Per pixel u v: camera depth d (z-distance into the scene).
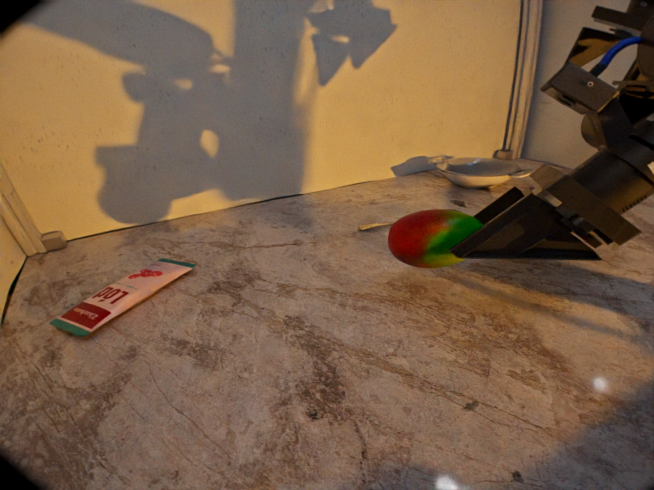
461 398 0.273
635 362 0.292
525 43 0.775
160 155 0.582
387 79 0.690
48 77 0.451
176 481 0.216
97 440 0.243
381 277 0.439
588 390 0.270
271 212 0.655
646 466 0.202
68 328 0.350
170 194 0.624
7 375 0.301
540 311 0.366
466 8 0.679
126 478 0.215
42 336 0.355
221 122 0.600
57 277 0.469
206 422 0.261
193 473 0.222
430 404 0.270
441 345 0.329
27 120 0.467
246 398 0.282
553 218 0.260
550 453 0.224
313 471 0.223
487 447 0.233
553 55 0.767
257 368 0.312
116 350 0.336
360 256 0.490
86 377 0.303
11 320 0.381
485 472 0.216
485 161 0.794
